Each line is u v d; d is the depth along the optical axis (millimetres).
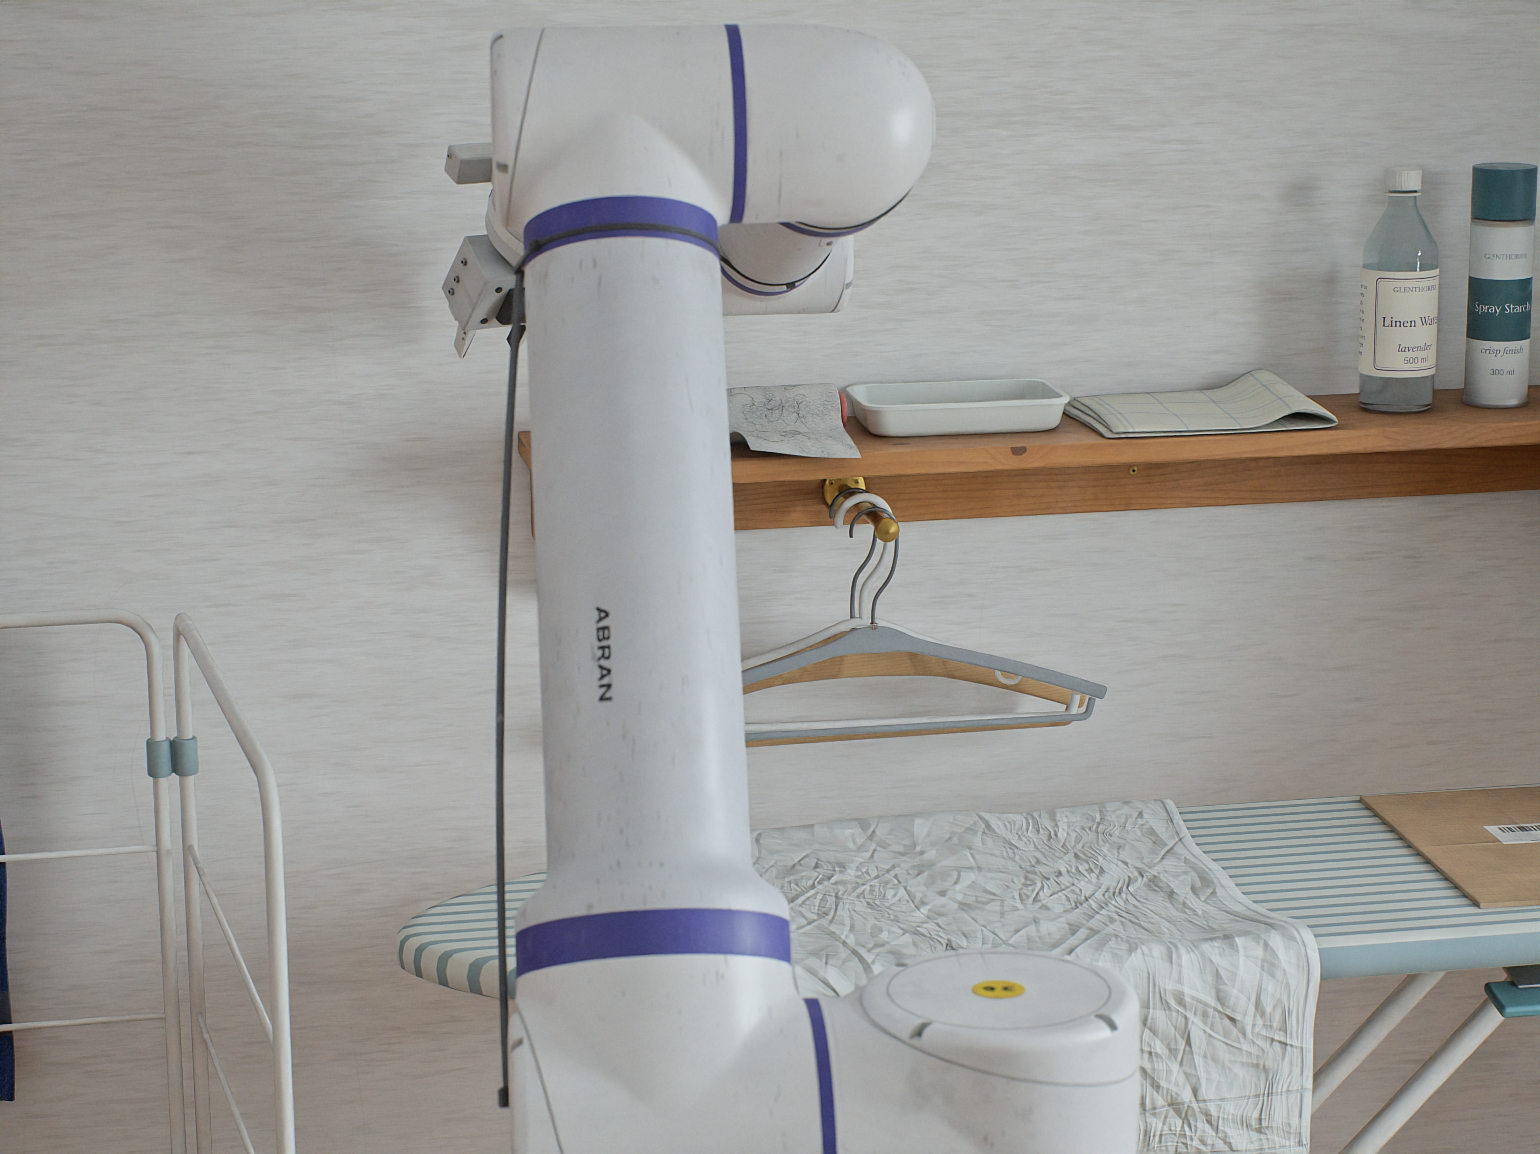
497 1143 3202
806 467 2938
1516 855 2893
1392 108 3144
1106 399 3105
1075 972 2011
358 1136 3175
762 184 2100
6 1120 3110
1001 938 2710
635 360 2038
